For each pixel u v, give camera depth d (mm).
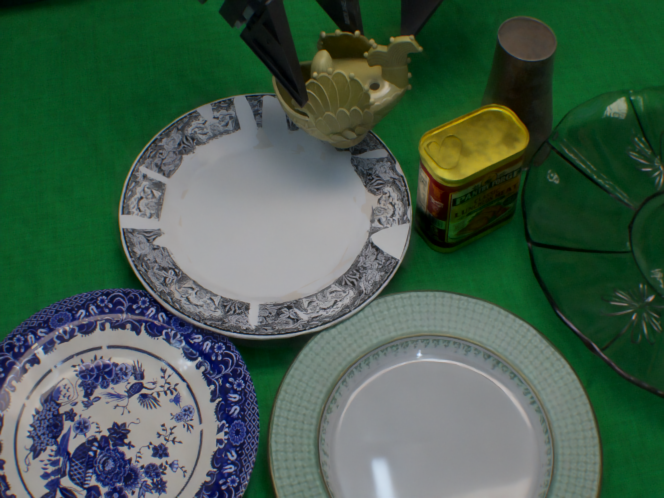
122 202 1078
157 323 1008
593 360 1020
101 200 1118
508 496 929
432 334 1008
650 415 986
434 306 1022
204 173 1127
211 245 1072
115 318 1011
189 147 1132
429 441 959
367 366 995
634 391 1001
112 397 980
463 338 1005
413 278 1070
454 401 982
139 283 1060
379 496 928
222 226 1087
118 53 1243
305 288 1043
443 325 1012
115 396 980
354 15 1089
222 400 965
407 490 932
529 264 1082
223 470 924
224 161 1138
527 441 960
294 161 1141
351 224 1093
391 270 1040
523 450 955
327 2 1101
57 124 1178
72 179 1134
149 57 1239
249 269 1057
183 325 1006
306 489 915
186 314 1002
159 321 1009
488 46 1260
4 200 1116
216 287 1036
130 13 1282
